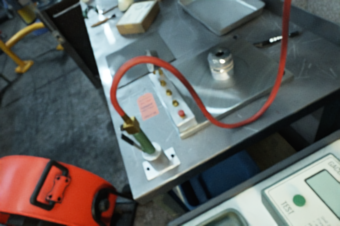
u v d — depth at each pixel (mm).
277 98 589
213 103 621
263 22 803
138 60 357
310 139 1046
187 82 421
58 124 2296
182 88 697
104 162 1800
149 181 558
